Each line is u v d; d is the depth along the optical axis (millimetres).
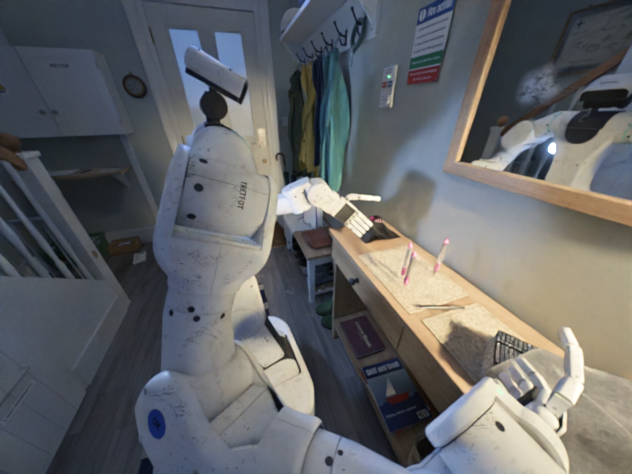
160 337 1456
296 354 955
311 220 1757
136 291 1829
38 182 1144
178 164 245
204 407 242
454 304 633
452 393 488
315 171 1744
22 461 836
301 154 1755
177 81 1938
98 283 1428
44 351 1011
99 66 1624
